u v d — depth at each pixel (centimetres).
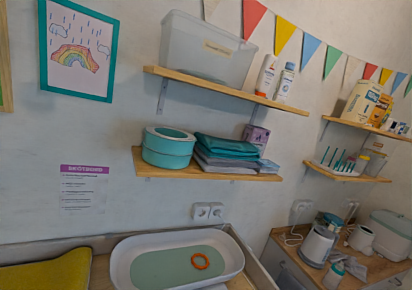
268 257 132.0
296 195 128.6
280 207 126.3
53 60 53.5
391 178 162.7
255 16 72.0
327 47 92.5
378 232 143.5
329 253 119.2
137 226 86.8
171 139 57.3
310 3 80.2
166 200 87.9
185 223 97.8
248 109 87.5
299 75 92.0
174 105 73.2
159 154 58.0
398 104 137.4
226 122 85.4
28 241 70.0
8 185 61.2
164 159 59.0
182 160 61.9
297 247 124.6
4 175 59.8
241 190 105.3
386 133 102.5
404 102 139.5
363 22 95.7
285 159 110.5
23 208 65.3
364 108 97.5
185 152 61.7
